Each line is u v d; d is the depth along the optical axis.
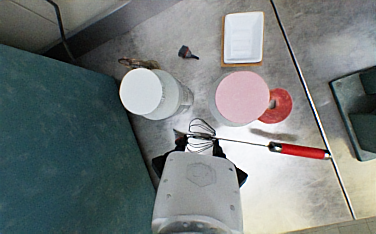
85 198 0.243
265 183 0.390
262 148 0.386
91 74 0.357
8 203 0.164
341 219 0.362
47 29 0.352
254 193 0.397
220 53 0.392
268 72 0.373
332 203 0.364
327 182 0.363
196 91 0.410
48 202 0.197
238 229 0.131
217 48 0.393
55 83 0.264
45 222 0.187
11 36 0.336
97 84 0.364
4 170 0.170
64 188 0.220
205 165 0.194
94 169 0.277
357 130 0.326
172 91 0.240
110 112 0.373
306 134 0.365
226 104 0.188
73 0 0.310
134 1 0.350
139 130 0.449
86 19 0.364
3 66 0.203
